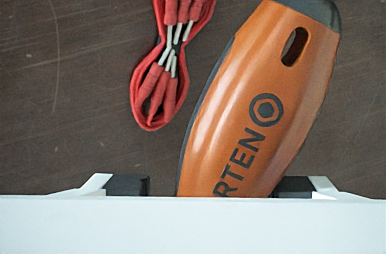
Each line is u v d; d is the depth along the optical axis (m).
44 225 0.067
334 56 0.109
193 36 0.393
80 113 0.402
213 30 0.408
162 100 0.401
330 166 0.504
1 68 0.370
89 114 0.405
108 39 0.385
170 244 0.061
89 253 0.058
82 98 0.398
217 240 0.062
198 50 0.411
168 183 0.454
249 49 0.106
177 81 0.398
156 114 0.423
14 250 0.059
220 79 0.108
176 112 0.428
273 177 0.112
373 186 0.533
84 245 0.061
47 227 0.066
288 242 0.062
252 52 0.105
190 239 0.063
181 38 0.400
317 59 0.104
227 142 0.106
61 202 0.076
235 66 0.107
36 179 0.414
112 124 0.414
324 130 0.483
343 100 0.476
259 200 0.079
